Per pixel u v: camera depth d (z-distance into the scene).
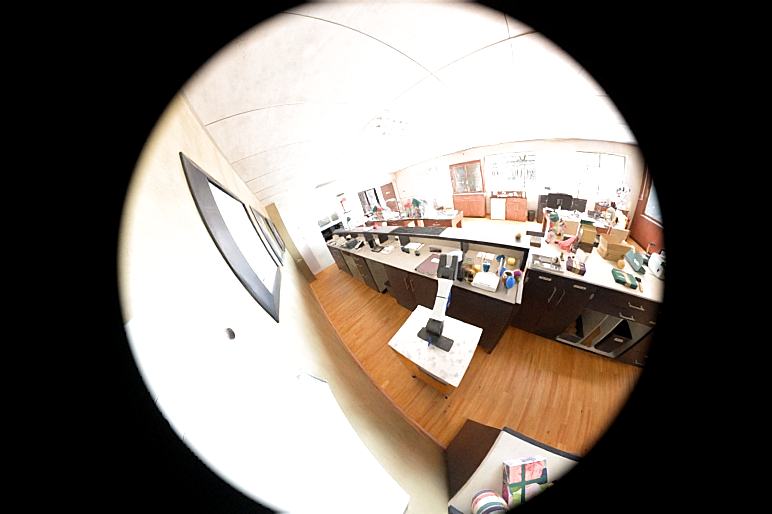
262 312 0.383
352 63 0.294
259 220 1.071
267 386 0.109
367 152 2.120
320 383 0.231
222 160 0.425
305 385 0.193
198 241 0.169
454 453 0.308
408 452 0.280
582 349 0.470
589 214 1.035
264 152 0.763
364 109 0.814
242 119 0.306
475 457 0.168
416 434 0.529
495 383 0.768
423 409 0.804
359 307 2.246
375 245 1.920
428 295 1.263
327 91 0.462
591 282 0.362
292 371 0.195
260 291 0.423
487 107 0.853
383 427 0.401
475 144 2.719
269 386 0.113
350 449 0.108
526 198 2.600
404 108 0.924
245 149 0.560
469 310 0.952
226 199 0.381
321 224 4.526
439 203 5.400
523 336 0.981
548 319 0.714
